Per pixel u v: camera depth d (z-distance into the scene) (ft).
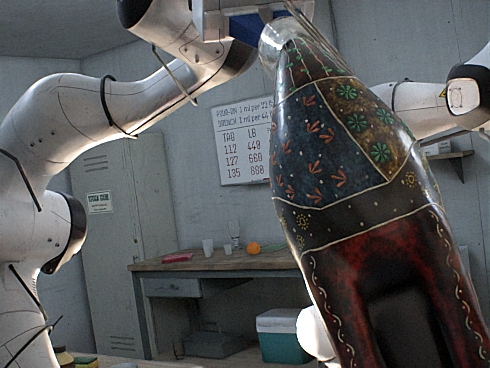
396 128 1.165
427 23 10.929
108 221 14.354
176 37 2.331
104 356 7.328
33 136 2.659
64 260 3.063
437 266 1.124
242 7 1.837
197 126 14.132
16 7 10.698
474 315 1.103
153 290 12.787
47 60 15.335
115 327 14.588
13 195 2.796
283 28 1.525
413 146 1.179
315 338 4.046
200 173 14.212
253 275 11.361
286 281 13.171
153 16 2.247
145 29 2.294
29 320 2.813
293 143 1.170
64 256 3.030
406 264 1.163
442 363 1.212
